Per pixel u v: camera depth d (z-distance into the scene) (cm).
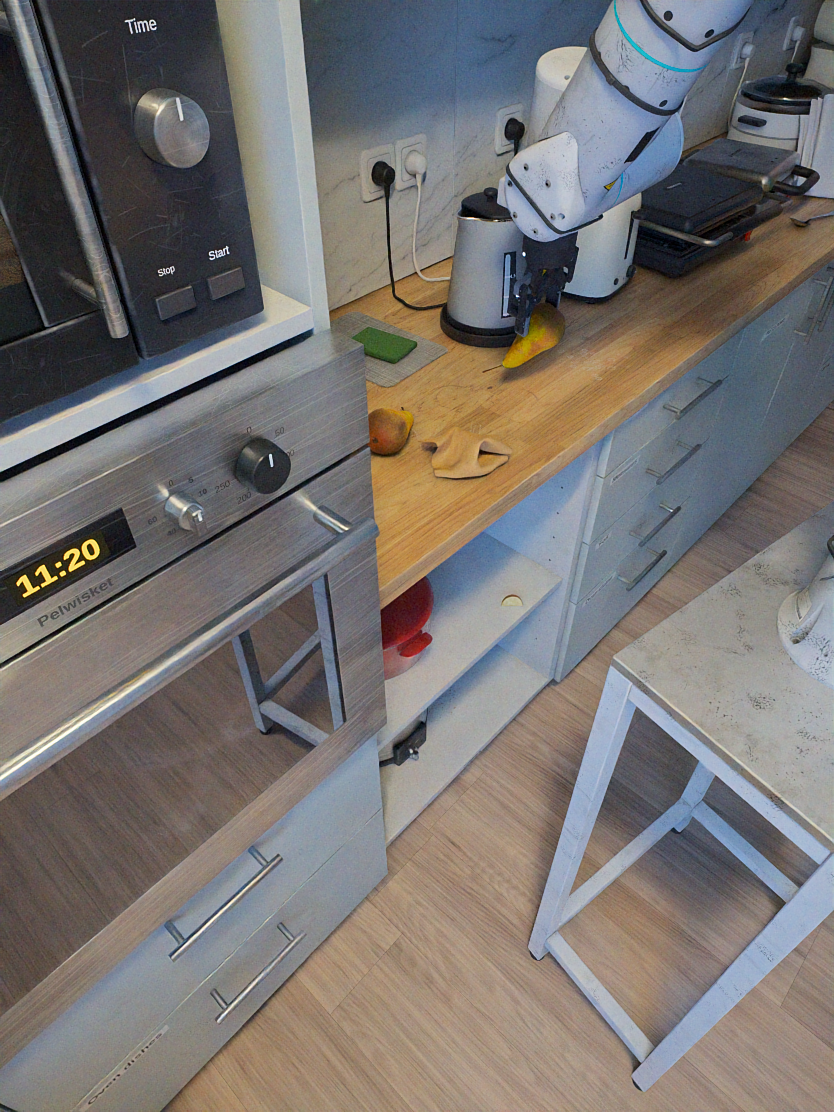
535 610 165.0
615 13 64.4
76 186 40.1
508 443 111.4
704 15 59.9
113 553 53.8
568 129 73.8
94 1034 90.4
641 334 135.7
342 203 131.7
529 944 140.6
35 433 49.9
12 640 51.1
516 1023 135.1
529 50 147.9
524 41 145.7
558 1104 126.5
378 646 90.9
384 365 127.5
